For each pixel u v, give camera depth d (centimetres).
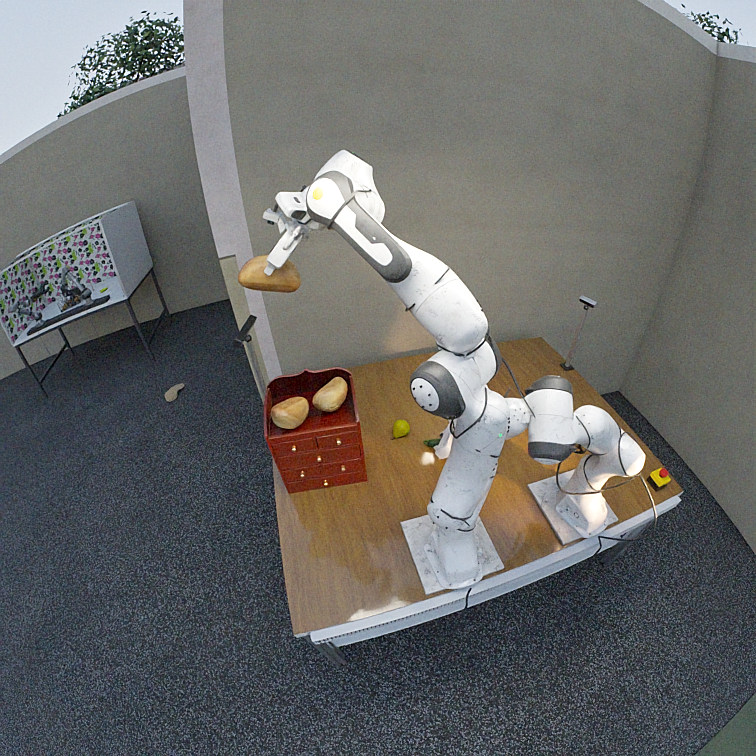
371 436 150.0
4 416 274.1
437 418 157.8
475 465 75.0
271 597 174.1
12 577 153.6
